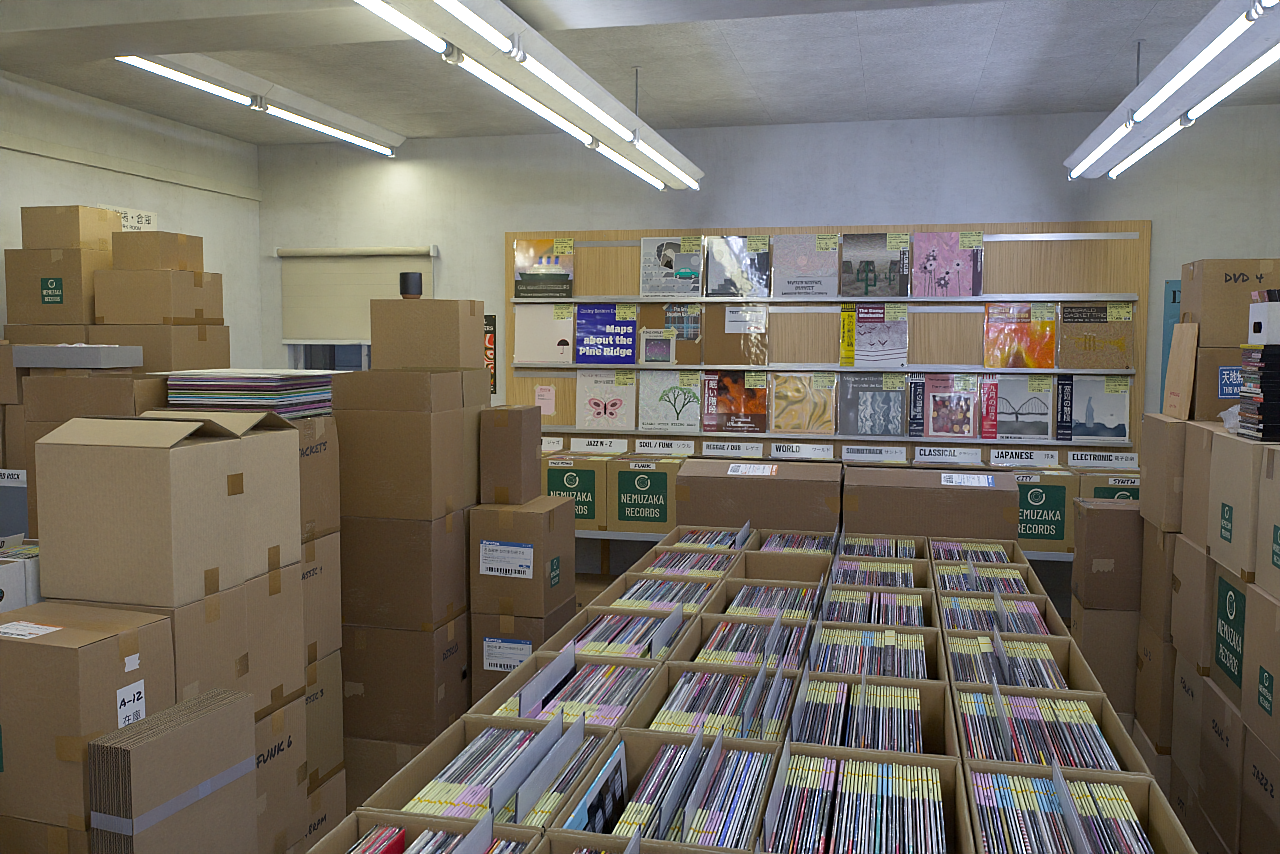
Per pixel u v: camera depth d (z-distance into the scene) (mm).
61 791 2052
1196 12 3455
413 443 3374
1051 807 1396
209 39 2924
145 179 5103
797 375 5366
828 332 5323
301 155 5930
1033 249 5078
